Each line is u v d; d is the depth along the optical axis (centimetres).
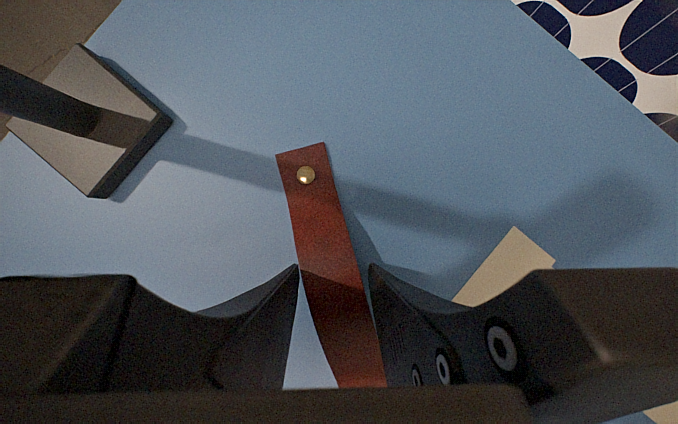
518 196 15.1
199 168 15.1
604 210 15.1
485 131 15.1
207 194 15.1
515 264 15.0
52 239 15.1
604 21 26.5
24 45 99.1
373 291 12.8
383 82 15.1
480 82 15.1
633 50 26.7
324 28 15.1
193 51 15.1
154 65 15.1
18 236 15.1
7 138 15.1
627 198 15.0
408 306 7.5
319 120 15.1
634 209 15.0
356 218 15.1
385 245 15.1
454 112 15.1
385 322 10.5
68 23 99.0
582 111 15.1
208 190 15.1
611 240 15.0
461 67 15.1
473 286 15.0
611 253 15.0
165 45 15.1
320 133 15.1
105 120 13.9
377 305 12.0
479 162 15.1
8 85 10.2
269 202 15.1
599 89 15.1
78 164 13.9
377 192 15.1
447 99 15.1
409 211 15.1
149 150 15.1
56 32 99.0
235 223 15.1
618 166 15.1
